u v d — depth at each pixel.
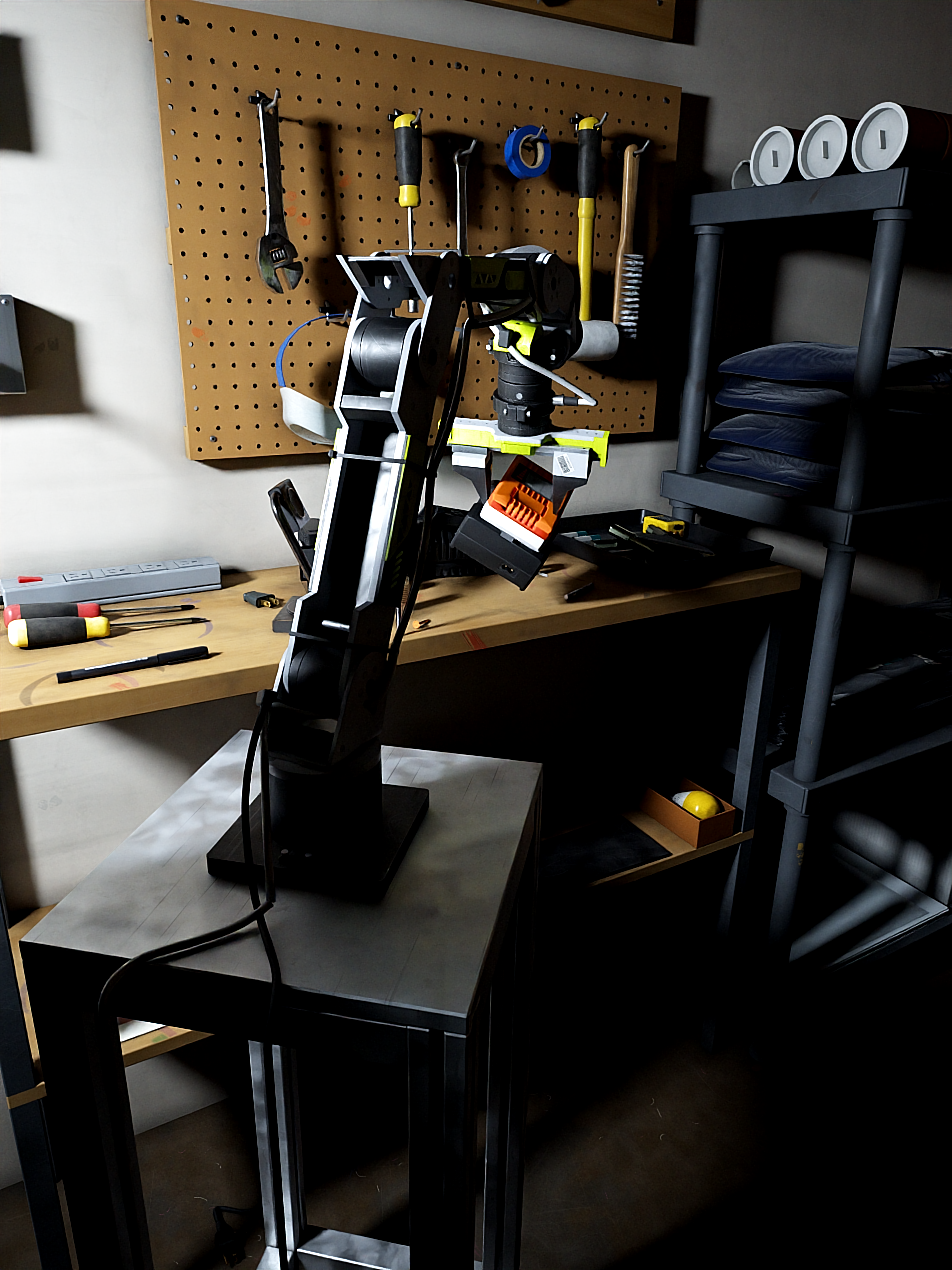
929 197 1.144
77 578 1.093
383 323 0.705
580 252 1.297
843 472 1.273
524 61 1.214
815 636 1.363
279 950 0.620
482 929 0.645
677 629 1.643
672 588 1.220
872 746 1.540
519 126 1.238
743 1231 1.319
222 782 0.836
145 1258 0.759
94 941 0.625
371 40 1.110
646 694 1.737
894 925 1.749
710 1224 1.328
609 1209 1.347
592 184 1.267
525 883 0.887
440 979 0.596
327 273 1.168
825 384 1.661
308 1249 1.139
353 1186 1.374
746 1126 1.489
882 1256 1.287
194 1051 1.461
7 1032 0.937
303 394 1.200
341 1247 1.142
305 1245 1.144
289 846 0.709
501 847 0.744
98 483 1.129
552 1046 1.605
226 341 1.131
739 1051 1.640
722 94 1.416
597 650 1.639
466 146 1.210
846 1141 1.466
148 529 1.176
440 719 1.508
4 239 1.004
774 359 1.450
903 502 1.345
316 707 0.711
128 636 1.006
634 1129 1.480
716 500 1.474
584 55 1.281
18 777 1.189
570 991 1.521
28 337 1.044
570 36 1.262
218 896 0.675
